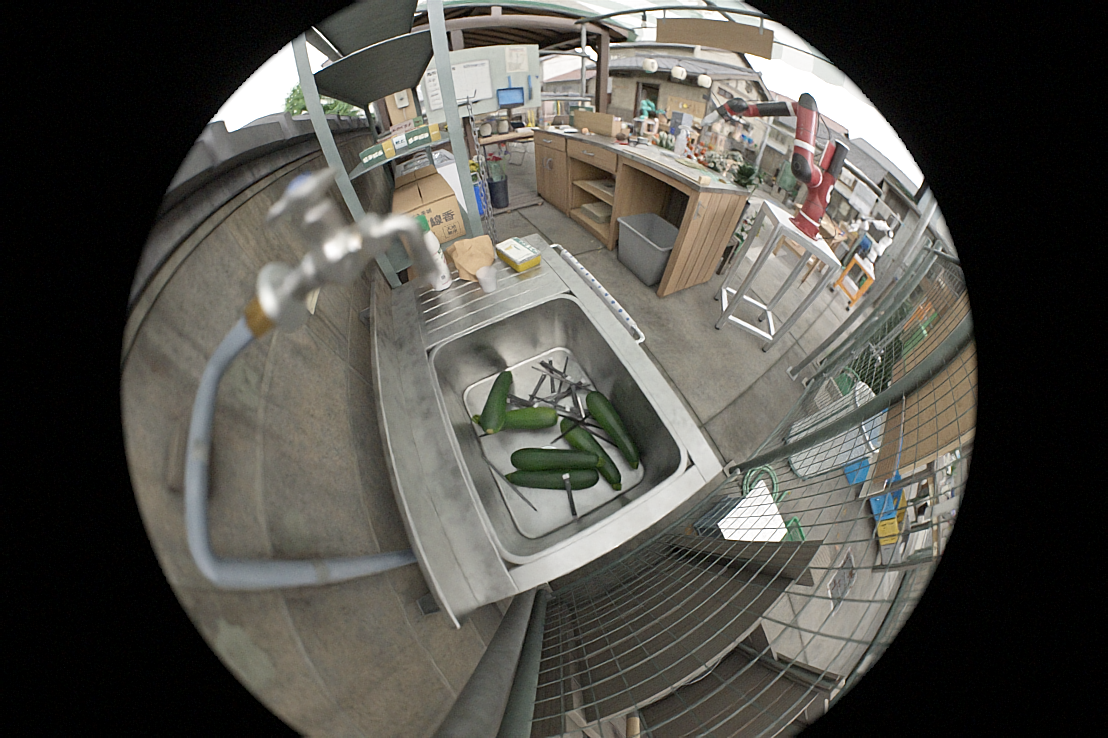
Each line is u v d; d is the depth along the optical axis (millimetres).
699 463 365
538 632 487
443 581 239
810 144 327
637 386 441
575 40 1078
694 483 351
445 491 360
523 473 514
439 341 492
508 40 1323
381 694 87
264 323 99
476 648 314
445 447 393
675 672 244
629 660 357
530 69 1094
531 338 614
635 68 2629
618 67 2887
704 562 663
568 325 610
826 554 233
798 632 495
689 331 1482
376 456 423
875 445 650
